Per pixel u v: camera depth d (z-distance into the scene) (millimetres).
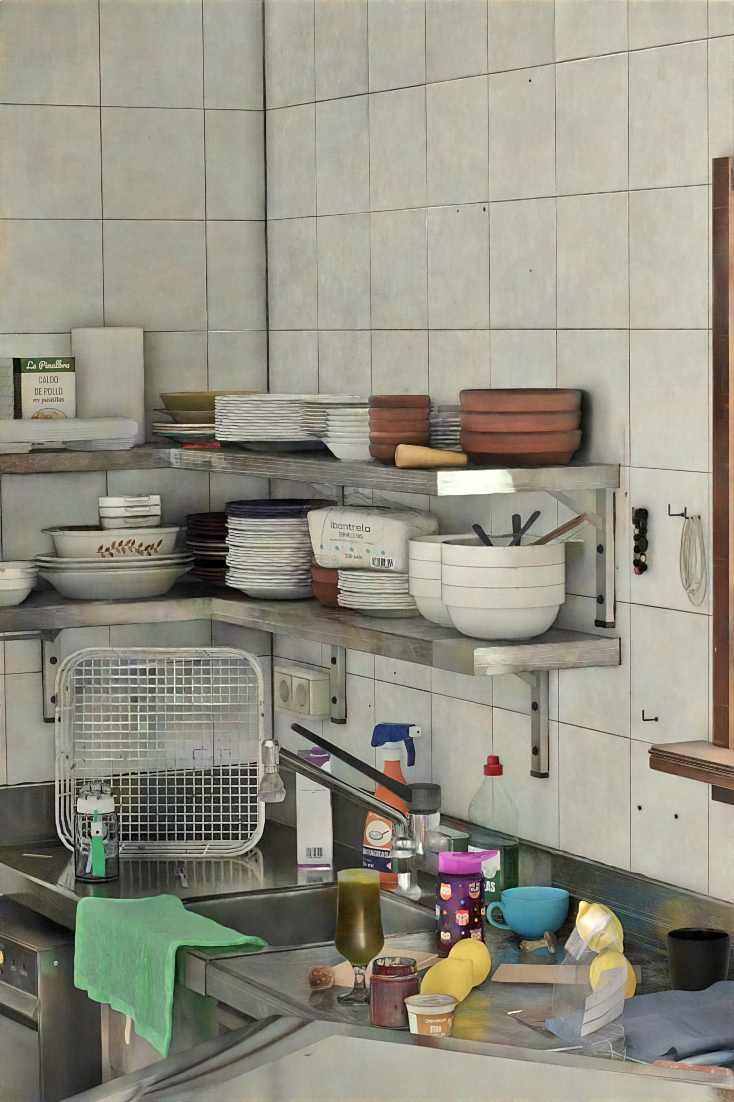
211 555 5043
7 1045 4687
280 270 5161
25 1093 4638
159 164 5099
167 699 5180
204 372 5169
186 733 5203
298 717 5184
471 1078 1810
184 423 4988
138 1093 1783
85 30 5015
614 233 4157
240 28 5154
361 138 4854
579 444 4204
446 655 4156
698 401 3984
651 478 4101
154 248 5106
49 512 5047
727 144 3890
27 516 5028
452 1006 3623
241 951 4197
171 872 4806
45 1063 4583
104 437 4827
